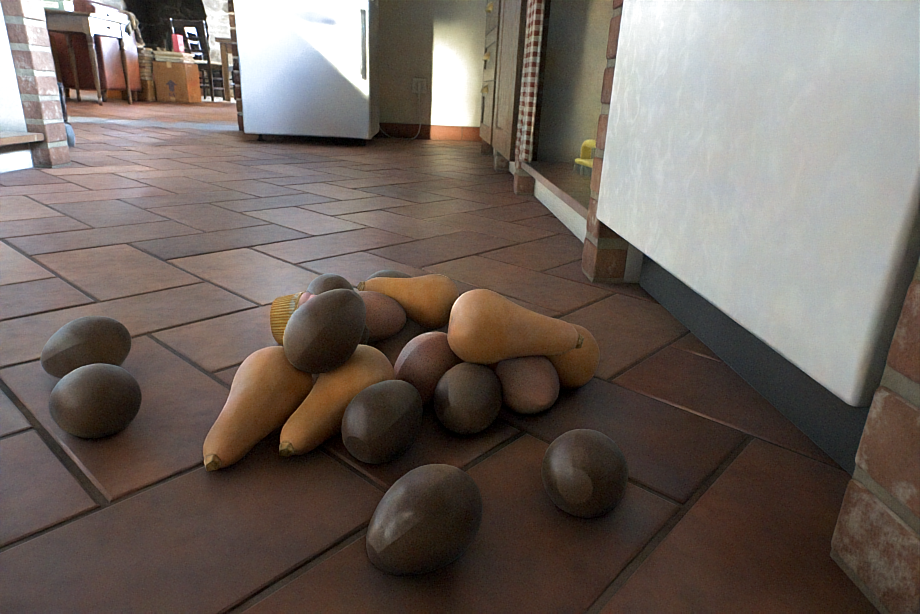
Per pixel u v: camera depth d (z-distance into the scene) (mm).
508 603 358
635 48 780
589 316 832
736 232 516
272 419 489
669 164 660
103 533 399
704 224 574
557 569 385
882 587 360
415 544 350
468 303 522
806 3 434
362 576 373
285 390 498
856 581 386
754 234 489
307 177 1950
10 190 1490
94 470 461
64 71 5853
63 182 1633
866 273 367
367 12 2796
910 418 341
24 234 1104
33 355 642
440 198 1686
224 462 457
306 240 1162
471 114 3632
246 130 2938
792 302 437
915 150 335
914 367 340
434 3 3428
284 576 372
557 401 595
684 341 759
